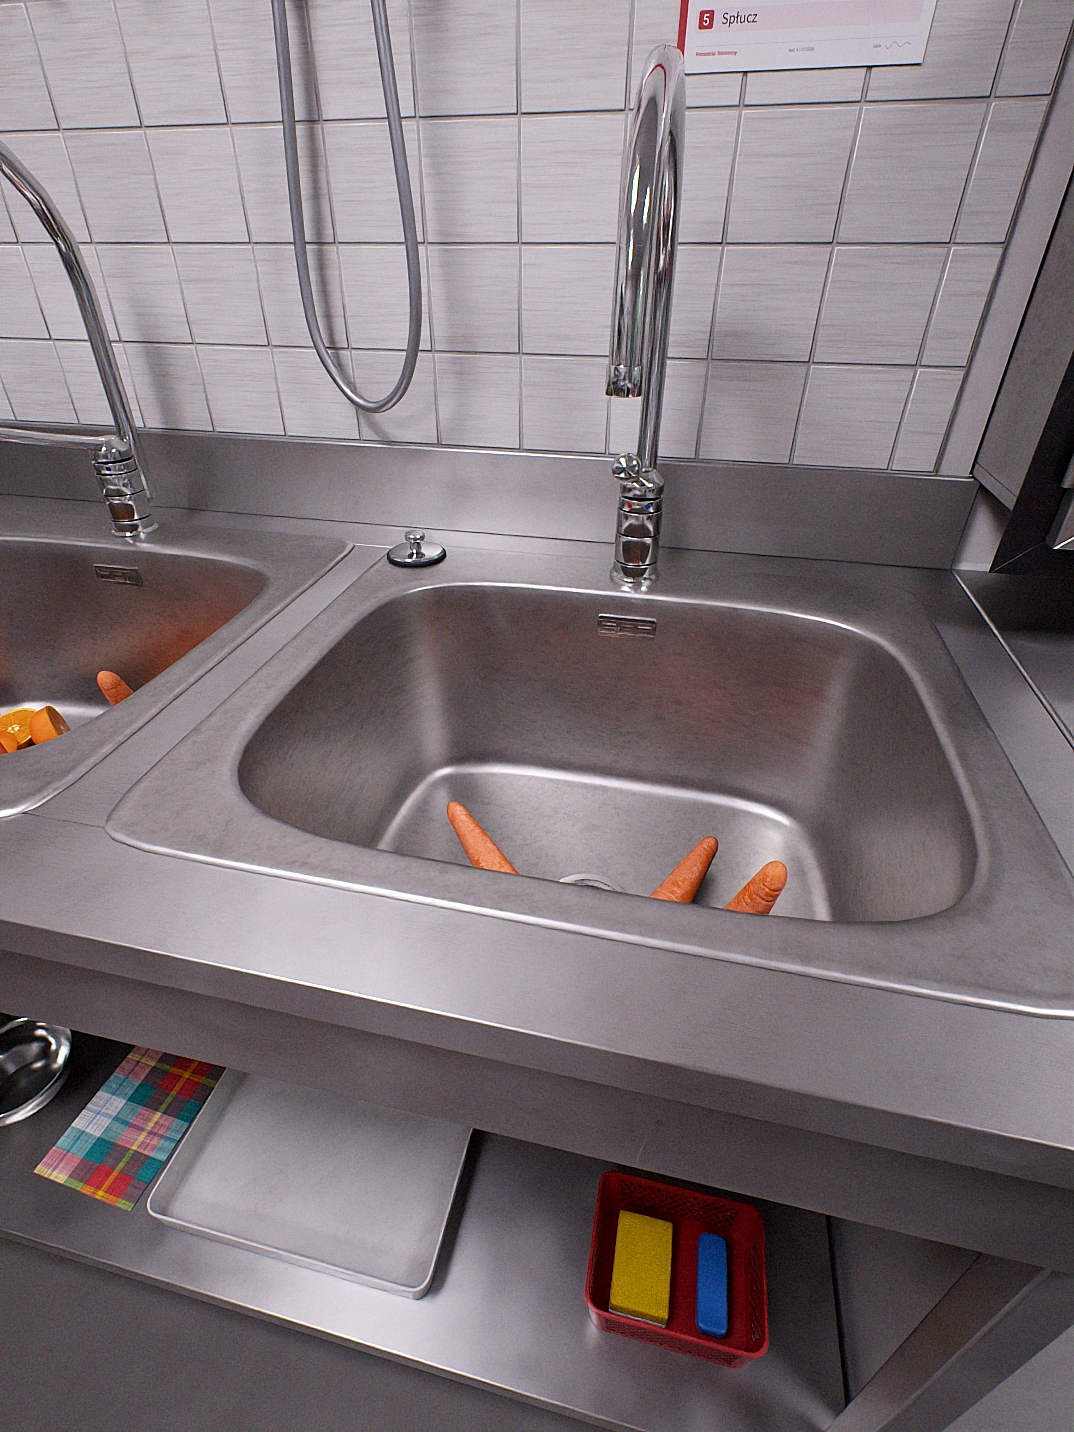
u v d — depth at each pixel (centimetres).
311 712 60.6
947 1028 32.5
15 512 93.8
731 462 77.5
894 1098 29.8
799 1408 74.0
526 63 63.1
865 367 69.9
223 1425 85.7
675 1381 75.7
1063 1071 30.8
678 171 55.9
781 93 60.4
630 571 73.4
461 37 63.1
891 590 72.8
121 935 36.9
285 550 82.3
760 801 80.3
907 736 57.5
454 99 65.6
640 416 70.1
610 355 43.1
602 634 75.1
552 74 63.1
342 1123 97.8
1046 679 58.5
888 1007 33.4
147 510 85.9
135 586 86.2
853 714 68.1
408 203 65.4
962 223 62.3
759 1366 76.7
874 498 75.5
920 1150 30.5
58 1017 45.6
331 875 39.9
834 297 67.3
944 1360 48.1
